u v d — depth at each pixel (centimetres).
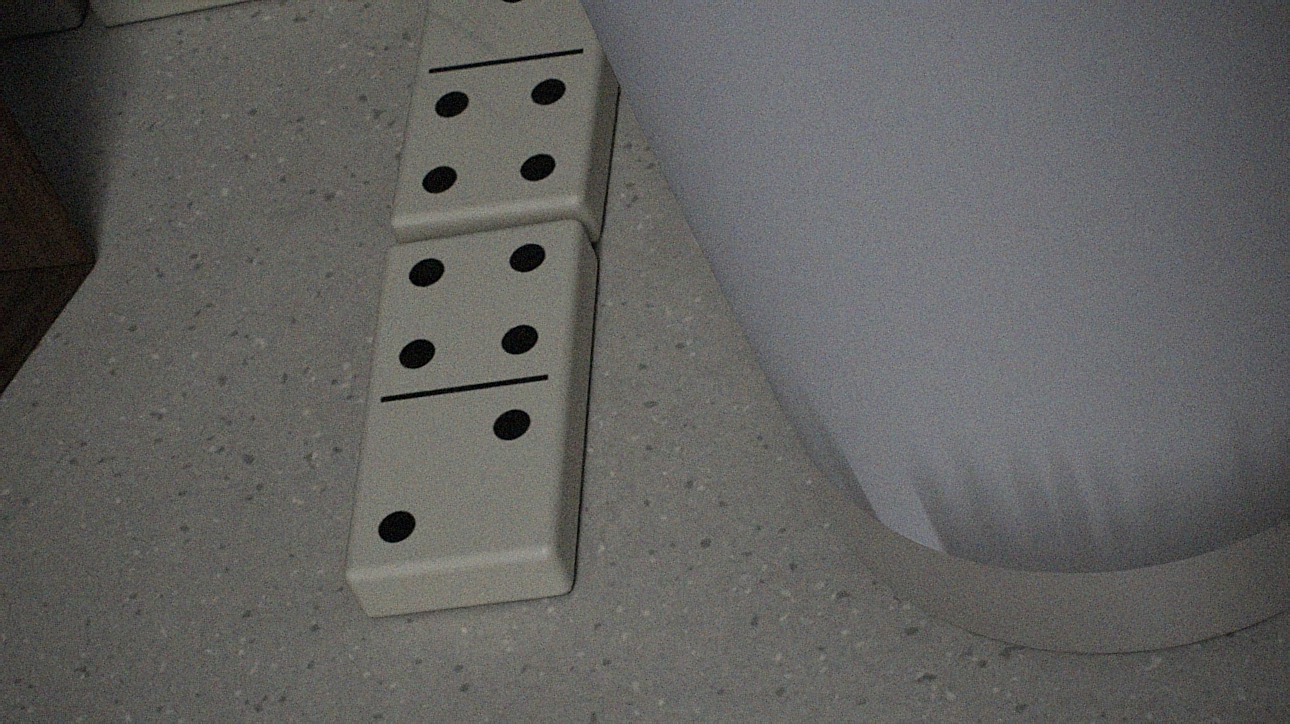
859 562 36.8
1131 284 30.3
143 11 45.2
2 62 45.7
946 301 30.6
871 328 31.4
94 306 42.3
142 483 40.3
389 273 40.1
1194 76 28.5
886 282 30.7
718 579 37.1
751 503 37.7
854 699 35.7
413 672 37.4
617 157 41.5
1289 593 34.6
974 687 35.4
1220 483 32.9
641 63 30.2
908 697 35.5
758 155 29.9
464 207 40.4
